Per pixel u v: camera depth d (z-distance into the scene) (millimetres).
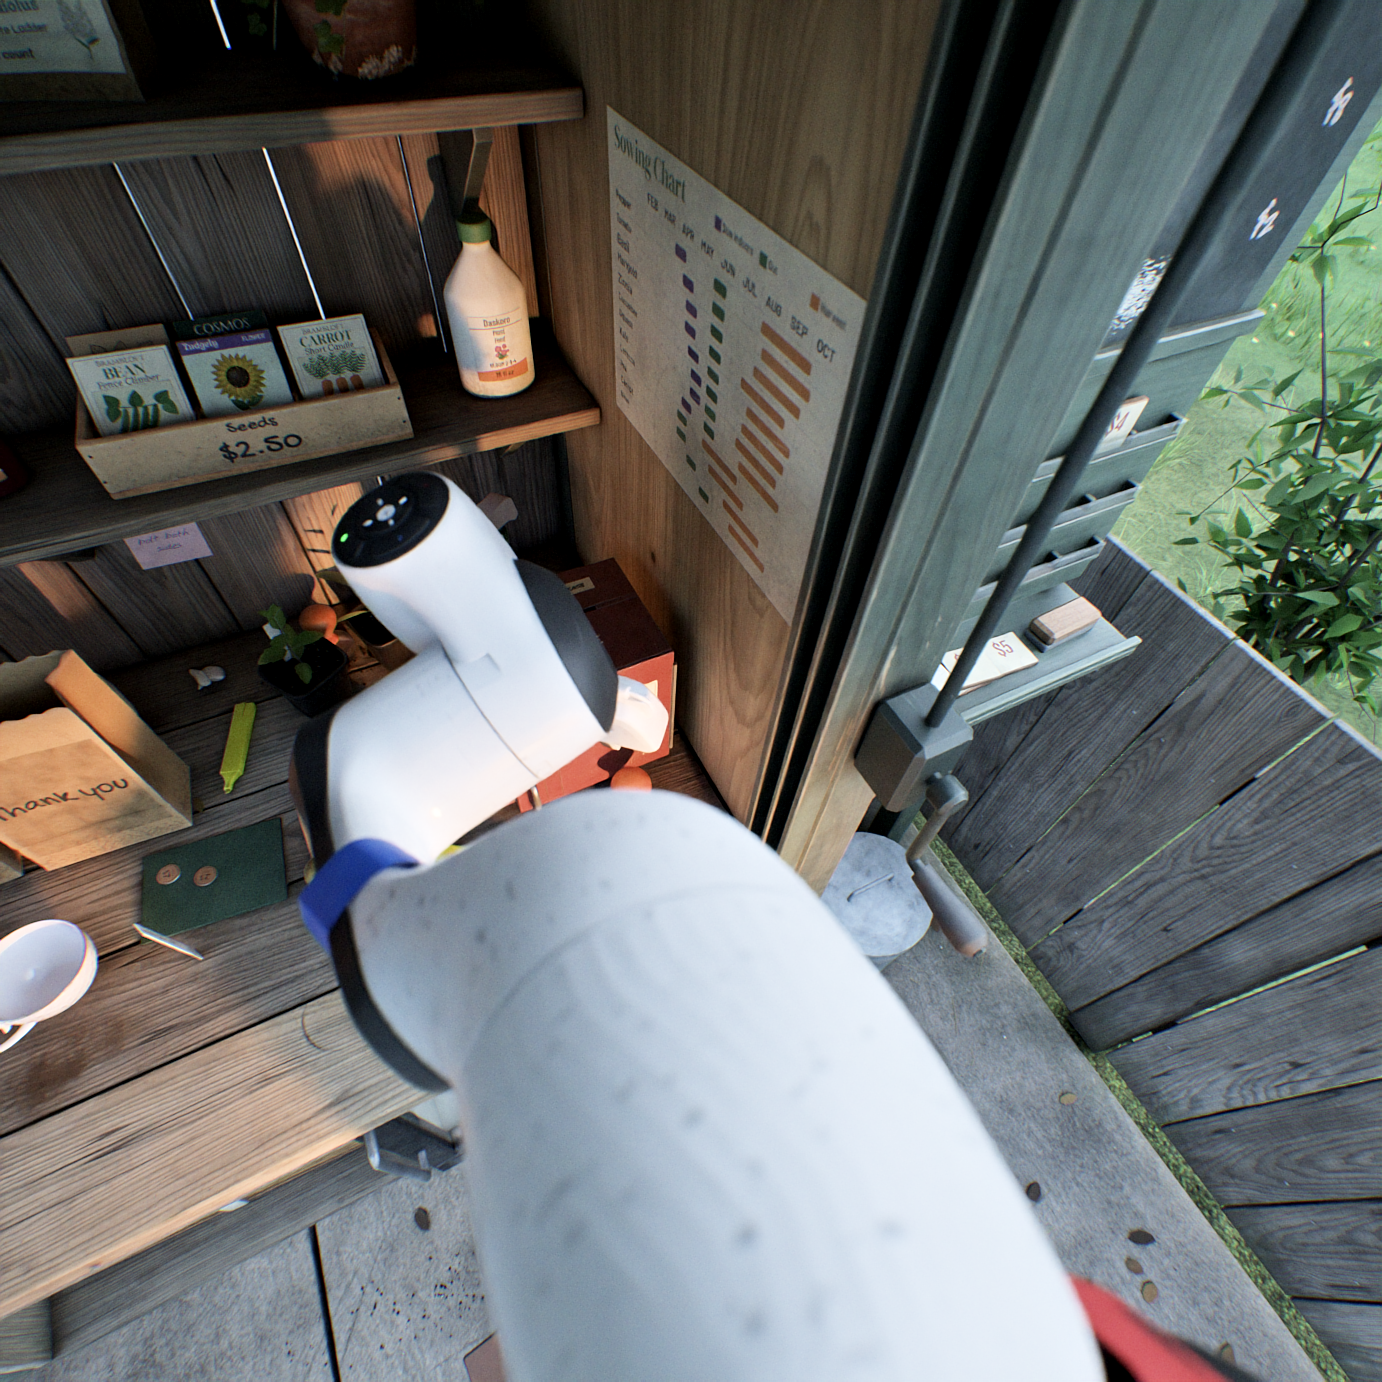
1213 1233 1396
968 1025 1600
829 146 376
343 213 740
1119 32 235
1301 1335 1335
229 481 724
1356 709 2227
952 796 527
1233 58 260
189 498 706
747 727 765
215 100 534
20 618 894
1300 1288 1280
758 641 667
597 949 156
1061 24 228
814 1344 97
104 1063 716
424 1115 1158
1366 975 991
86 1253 629
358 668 1022
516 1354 122
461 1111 166
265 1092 707
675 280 571
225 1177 665
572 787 896
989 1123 1488
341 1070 721
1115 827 1300
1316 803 972
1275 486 1656
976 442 361
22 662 713
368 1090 712
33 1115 688
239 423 694
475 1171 148
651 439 729
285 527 965
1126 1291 1336
